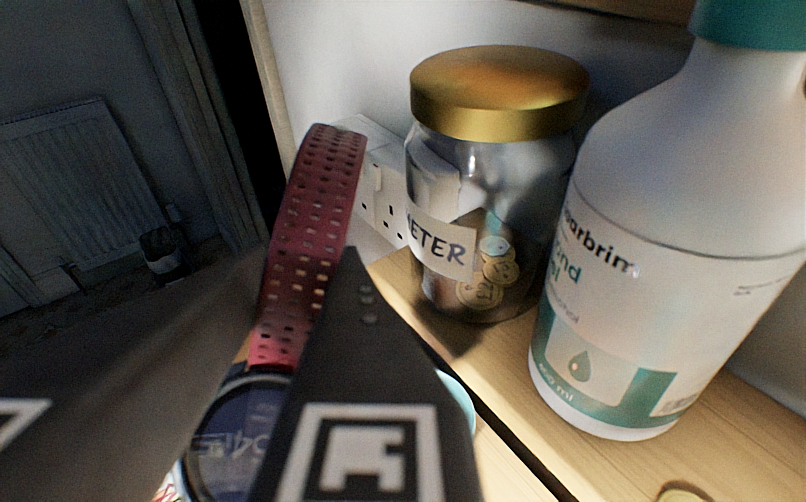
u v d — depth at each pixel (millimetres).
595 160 134
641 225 123
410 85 188
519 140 169
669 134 118
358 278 111
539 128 168
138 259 1929
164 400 82
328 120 496
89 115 1475
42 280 1746
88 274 1837
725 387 209
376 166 359
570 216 150
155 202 1761
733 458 185
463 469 52
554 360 184
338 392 65
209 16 1790
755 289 124
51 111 1437
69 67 1455
